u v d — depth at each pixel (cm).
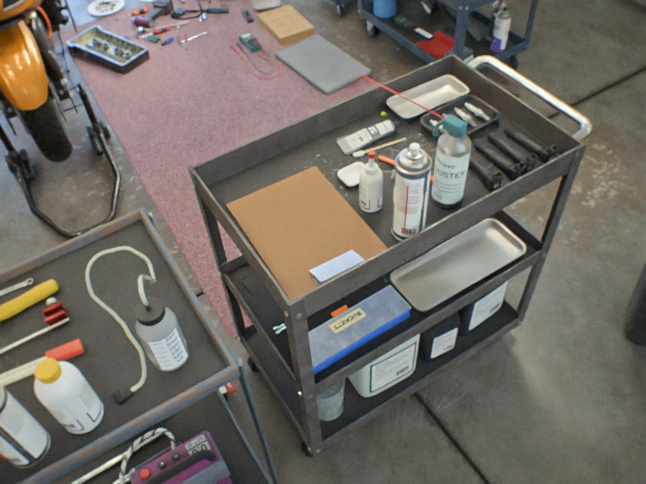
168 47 327.5
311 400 138.9
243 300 153.0
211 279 220.8
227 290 165.3
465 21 247.5
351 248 123.7
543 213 231.7
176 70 312.1
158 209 246.5
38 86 217.3
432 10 304.2
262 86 297.5
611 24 315.5
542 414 179.5
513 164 133.3
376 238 125.0
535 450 172.6
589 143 255.9
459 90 155.1
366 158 141.7
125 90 303.5
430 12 305.4
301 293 117.2
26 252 236.4
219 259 159.8
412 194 113.6
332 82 290.7
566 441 173.6
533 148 137.8
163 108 291.2
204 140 273.2
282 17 331.9
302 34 322.5
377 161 140.8
